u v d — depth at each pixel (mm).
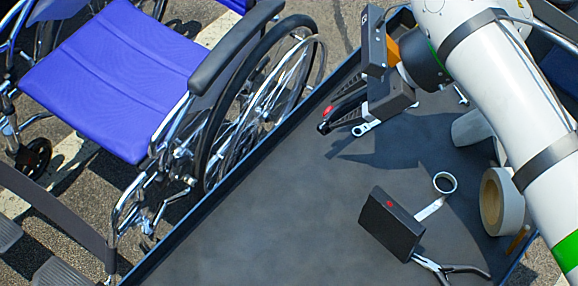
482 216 1323
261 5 1671
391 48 1129
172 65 1857
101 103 1757
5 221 1865
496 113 909
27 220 2084
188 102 1603
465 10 921
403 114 1420
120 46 1864
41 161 2145
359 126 1386
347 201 1312
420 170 1363
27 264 2018
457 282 1261
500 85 899
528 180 875
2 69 2334
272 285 1218
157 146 1723
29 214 2095
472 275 1270
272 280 1222
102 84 1789
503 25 904
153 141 1545
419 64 1110
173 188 2198
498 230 1251
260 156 1326
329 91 1424
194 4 2563
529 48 2017
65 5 1825
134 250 2085
